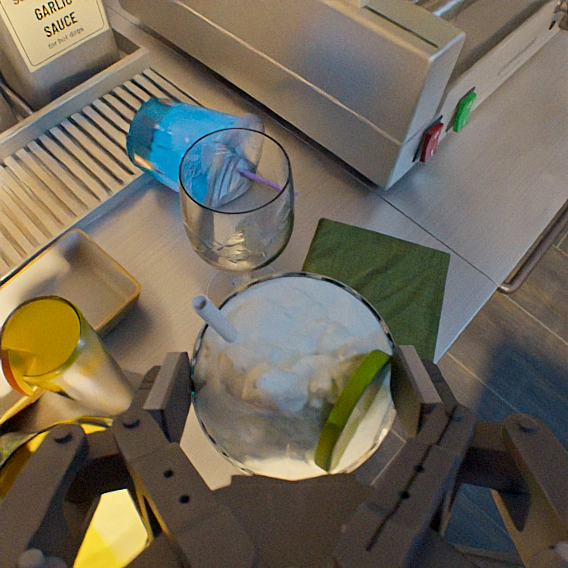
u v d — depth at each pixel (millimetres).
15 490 105
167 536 92
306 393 154
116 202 455
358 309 183
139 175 455
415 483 97
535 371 1366
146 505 108
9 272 406
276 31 405
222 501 103
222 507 92
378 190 470
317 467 170
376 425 179
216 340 175
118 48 560
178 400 153
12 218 446
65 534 108
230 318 178
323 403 154
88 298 409
